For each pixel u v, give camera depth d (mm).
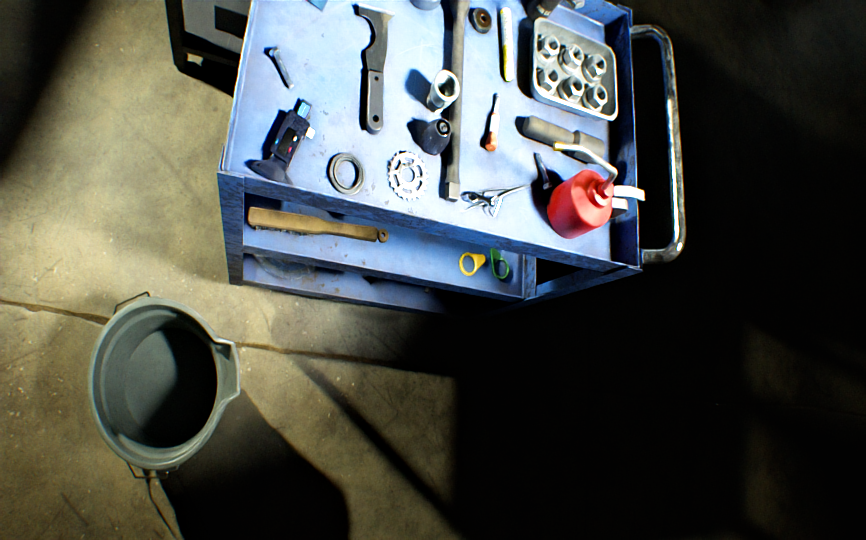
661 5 2391
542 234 891
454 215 836
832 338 2488
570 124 958
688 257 2140
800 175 2630
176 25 1312
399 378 1597
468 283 1208
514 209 880
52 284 1285
